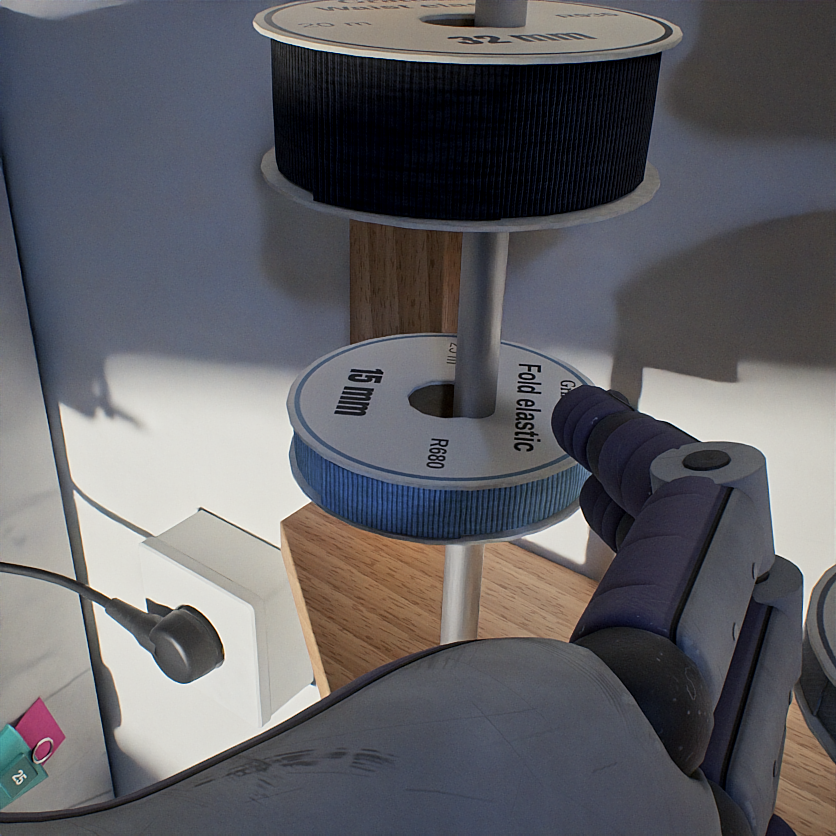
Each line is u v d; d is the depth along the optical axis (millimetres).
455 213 211
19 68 492
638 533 132
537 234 347
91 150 482
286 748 91
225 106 415
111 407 563
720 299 315
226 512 533
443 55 194
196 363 497
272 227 426
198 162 439
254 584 490
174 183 454
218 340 479
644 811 96
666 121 303
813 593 233
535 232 347
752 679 136
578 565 394
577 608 375
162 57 427
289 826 84
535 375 301
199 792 88
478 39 211
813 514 324
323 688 345
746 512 137
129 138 461
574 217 216
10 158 528
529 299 359
